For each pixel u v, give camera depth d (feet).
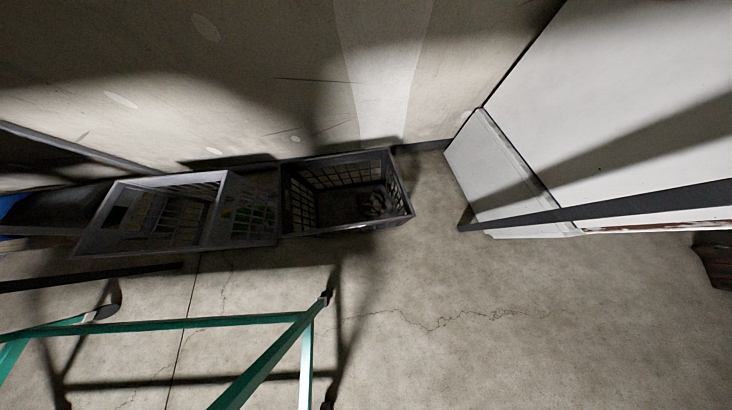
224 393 0.751
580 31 1.083
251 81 1.514
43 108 1.515
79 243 1.531
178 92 1.527
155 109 1.662
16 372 1.994
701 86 0.754
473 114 2.132
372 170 3.021
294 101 1.772
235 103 1.708
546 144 1.421
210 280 2.339
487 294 2.110
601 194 1.156
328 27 1.210
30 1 0.935
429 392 1.755
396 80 1.682
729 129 0.718
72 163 2.280
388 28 1.259
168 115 1.746
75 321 1.906
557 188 1.413
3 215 2.161
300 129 2.194
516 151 1.736
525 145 1.600
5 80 1.275
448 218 2.564
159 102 1.597
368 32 1.267
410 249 2.392
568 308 2.009
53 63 1.212
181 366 1.945
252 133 2.154
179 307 2.212
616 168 1.061
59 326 1.675
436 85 1.800
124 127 1.821
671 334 1.863
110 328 1.594
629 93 0.949
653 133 0.902
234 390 0.764
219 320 1.580
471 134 2.251
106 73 1.314
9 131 1.614
